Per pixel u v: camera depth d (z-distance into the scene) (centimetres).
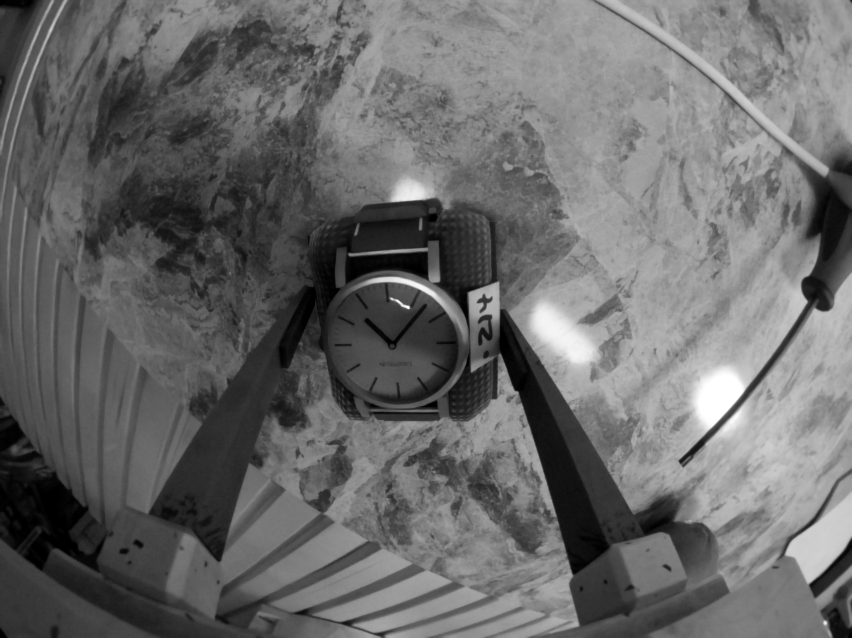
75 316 15.1
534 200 10.8
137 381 16.2
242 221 12.0
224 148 11.1
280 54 9.7
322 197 11.5
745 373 11.9
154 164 11.4
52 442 22.1
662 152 9.6
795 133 8.0
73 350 16.2
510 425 13.8
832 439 12.6
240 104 10.4
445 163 10.7
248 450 6.0
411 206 8.6
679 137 9.3
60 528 120.5
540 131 10.0
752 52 7.2
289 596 22.5
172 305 13.6
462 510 15.8
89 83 10.0
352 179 11.2
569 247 11.2
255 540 19.5
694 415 12.9
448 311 8.2
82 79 9.8
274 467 16.2
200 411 15.6
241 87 10.2
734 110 8.4
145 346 14.7
